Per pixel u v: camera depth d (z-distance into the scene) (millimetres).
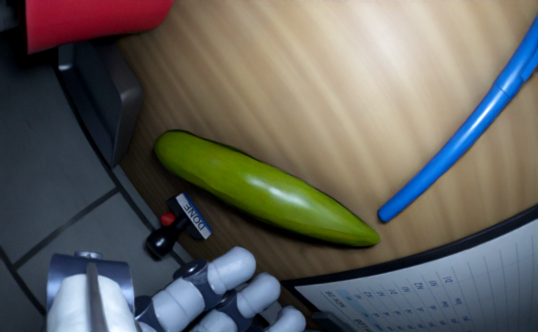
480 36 50
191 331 58
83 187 255
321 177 129
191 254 330
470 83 63
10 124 179
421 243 114
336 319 205
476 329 115
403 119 88
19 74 195
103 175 285
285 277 216
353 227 112
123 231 279
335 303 193
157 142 138
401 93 83
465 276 102
